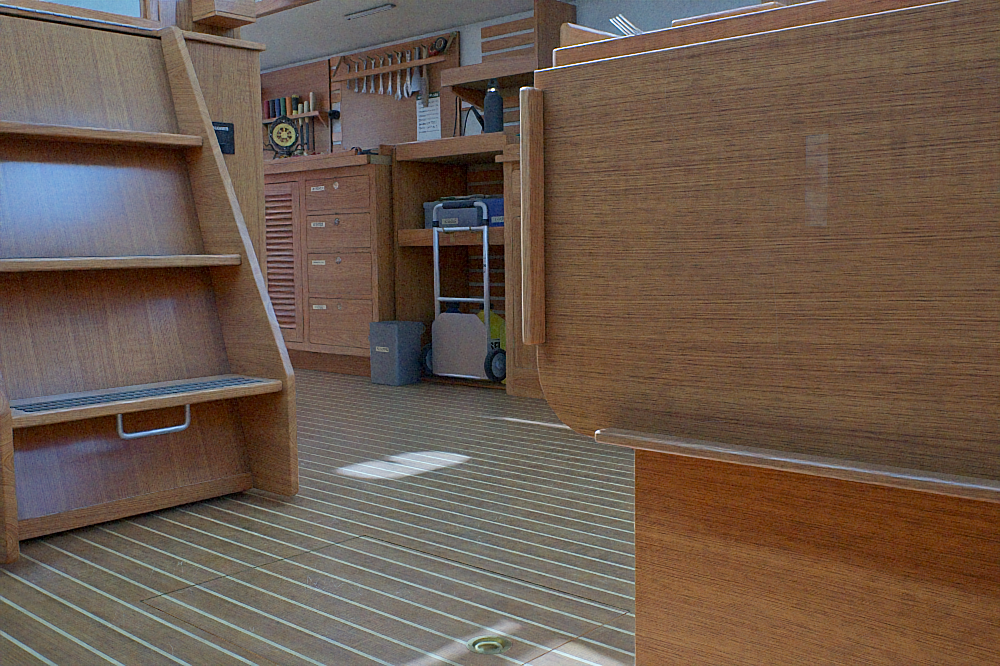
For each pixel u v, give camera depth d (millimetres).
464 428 2907
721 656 973
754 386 840
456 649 1316
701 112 854
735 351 850
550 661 1273
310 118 4924
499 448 2613
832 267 786
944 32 717
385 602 1494
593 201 939
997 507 790
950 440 736
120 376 2004
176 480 2033
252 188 2489
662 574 1012
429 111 4356
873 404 773
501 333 3815
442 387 3758
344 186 4036
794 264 808
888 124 749
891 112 746
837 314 787
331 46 4670
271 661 1287
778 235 815
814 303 799
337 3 4109
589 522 1906
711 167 852
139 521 1960
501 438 2748
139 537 1850
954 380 731
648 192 897
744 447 840
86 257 1877
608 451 2555
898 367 757
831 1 794
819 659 903
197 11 2433
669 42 896
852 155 769
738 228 839
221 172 2161
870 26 752
